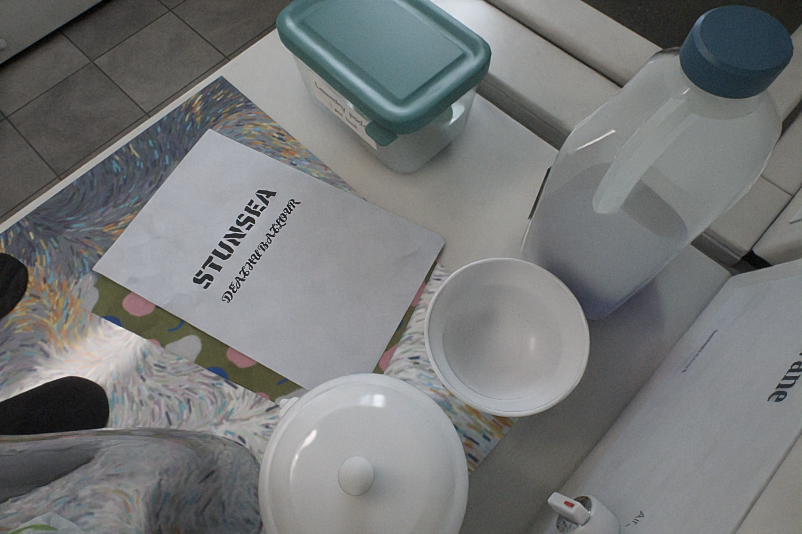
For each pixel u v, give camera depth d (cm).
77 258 48.4
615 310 42.9
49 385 43.5
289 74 56.7
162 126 54.1
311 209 49.4
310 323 45.0
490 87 57.2
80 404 42.8
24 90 176.8
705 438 31.3
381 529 27.6
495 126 53.1
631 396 42.3
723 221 48.2
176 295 46.3
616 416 41.7
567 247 37.9
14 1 168.7
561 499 31.8
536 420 41.7
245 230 48.7
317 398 31.7
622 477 34.6
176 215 49.6
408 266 46.7
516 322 43.7
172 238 48.6
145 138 53.6
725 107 25.4
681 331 44.2
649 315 44.8
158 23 187.3
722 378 34.8
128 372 44.0
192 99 55.4
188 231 48.9
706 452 30.3
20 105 174.2
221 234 48.6
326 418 30.1
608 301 39.5
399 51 45.0
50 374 44.1
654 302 45.3
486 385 41.6
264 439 41.5
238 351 44.3
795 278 37.6
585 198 33.0
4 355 44.9
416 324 44.9
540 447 40.9
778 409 28.6
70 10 182.5
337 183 50.7
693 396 35.7
